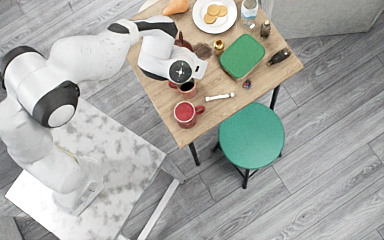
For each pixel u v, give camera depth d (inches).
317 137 85.84
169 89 60.67
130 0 98.89
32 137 36.60
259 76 59.88
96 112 60.19
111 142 58.75
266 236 81.57
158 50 44.36
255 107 70.50
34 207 57.28
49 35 98.43
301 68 59.63
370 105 86.58
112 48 37.58
